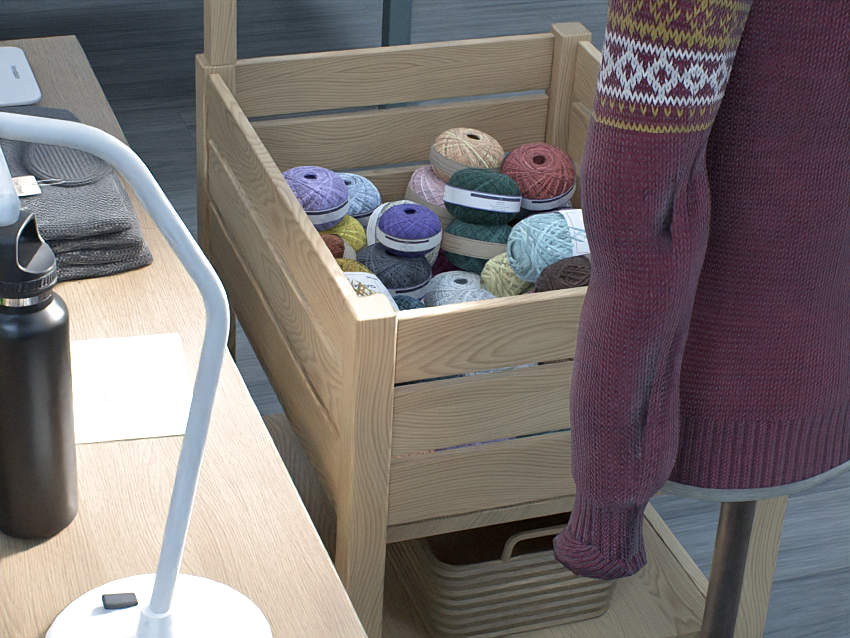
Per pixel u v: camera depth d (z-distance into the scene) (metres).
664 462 1.258
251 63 2.461
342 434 1.992
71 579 1.476
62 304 1.445
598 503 1.263
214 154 2.441
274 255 2.205
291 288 2.146
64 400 1.467
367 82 2.532
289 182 2.351
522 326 1.969
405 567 2.361
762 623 2.317
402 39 3.953
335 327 1.988
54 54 2.372
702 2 1.115
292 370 2.190
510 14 4.651
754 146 1.217
